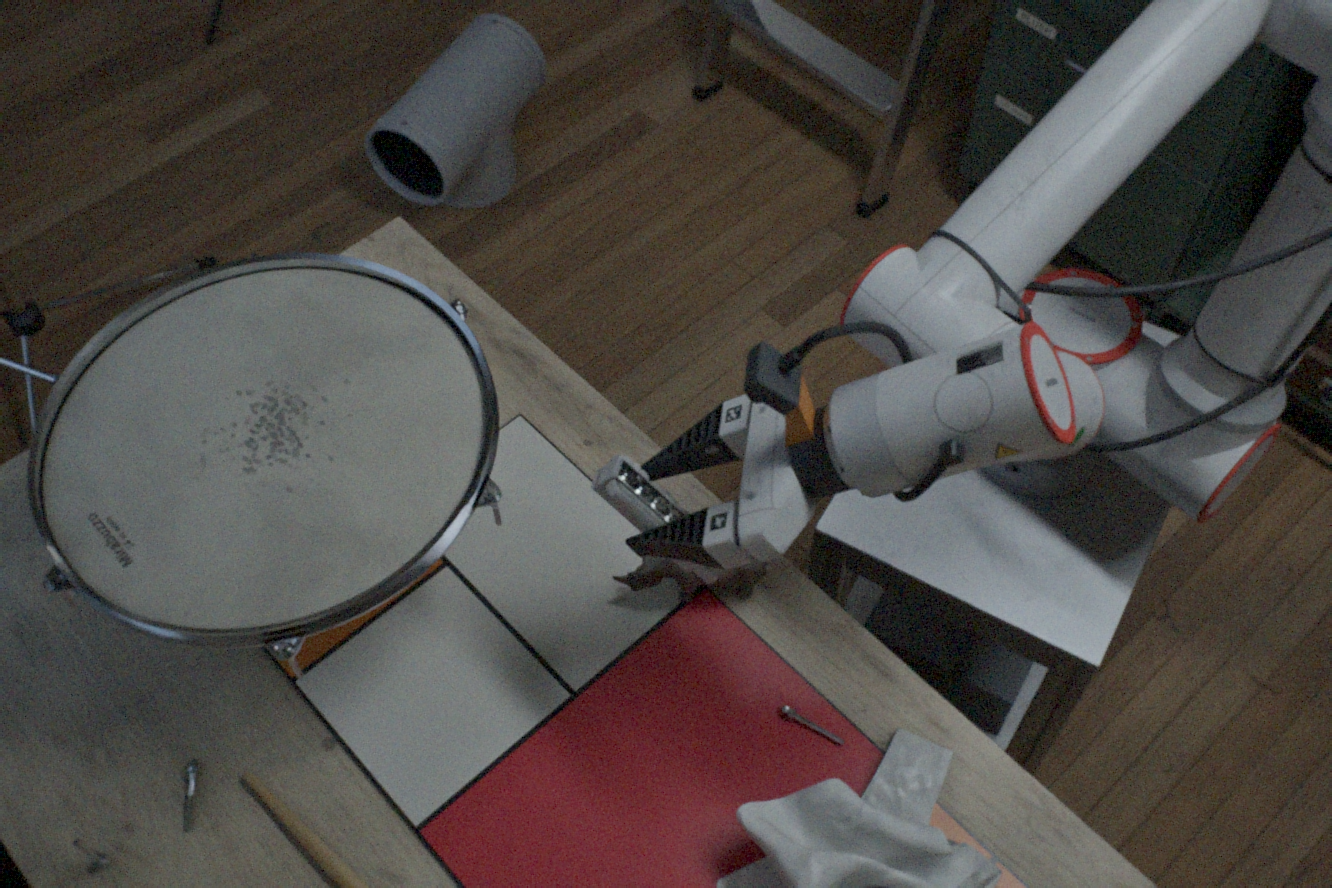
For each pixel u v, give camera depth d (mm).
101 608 992
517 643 1129
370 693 1105
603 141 2541
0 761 1080
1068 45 1996
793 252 2372
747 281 2335
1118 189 2089
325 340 1127
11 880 1382
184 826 1047
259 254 2390
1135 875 1014
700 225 2412
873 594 1812
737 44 2694
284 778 1068
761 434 932
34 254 2399
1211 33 970
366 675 1115
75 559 1010
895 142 2315
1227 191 2000
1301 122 2058
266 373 1108
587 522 1196
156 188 2489
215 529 1023
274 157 2530
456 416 1080
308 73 2665
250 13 2775
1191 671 1903
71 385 1104
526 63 2362
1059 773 1821
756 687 1103
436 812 1047
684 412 2176
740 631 1132
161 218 2444
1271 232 1069
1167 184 2009
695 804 1047
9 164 2531
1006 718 1649
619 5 2770
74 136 2573
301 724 1094
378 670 1117
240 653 1131
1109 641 1311
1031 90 2105
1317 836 1766
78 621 1151
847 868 944
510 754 1073
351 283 1163
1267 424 1179
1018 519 1391
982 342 833
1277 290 1082
